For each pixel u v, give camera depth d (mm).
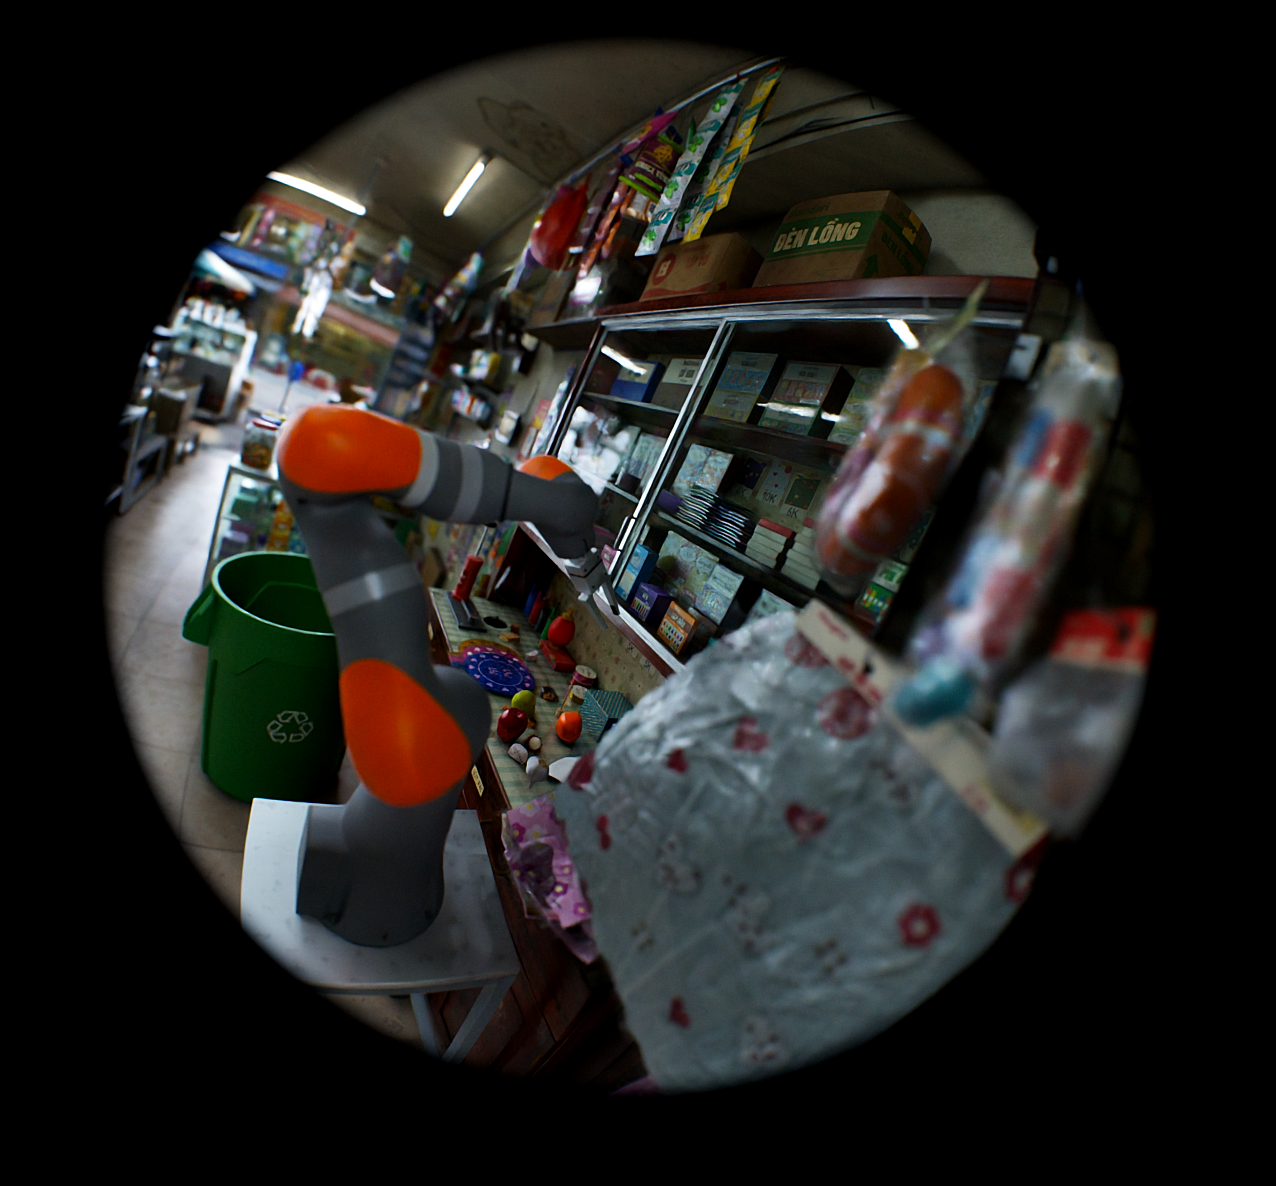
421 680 594
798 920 416
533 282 3457
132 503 2779
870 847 417
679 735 590
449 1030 987
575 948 681
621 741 644
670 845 525
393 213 3841
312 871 614
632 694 1492
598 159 1812
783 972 398
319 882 622
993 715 456
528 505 779
